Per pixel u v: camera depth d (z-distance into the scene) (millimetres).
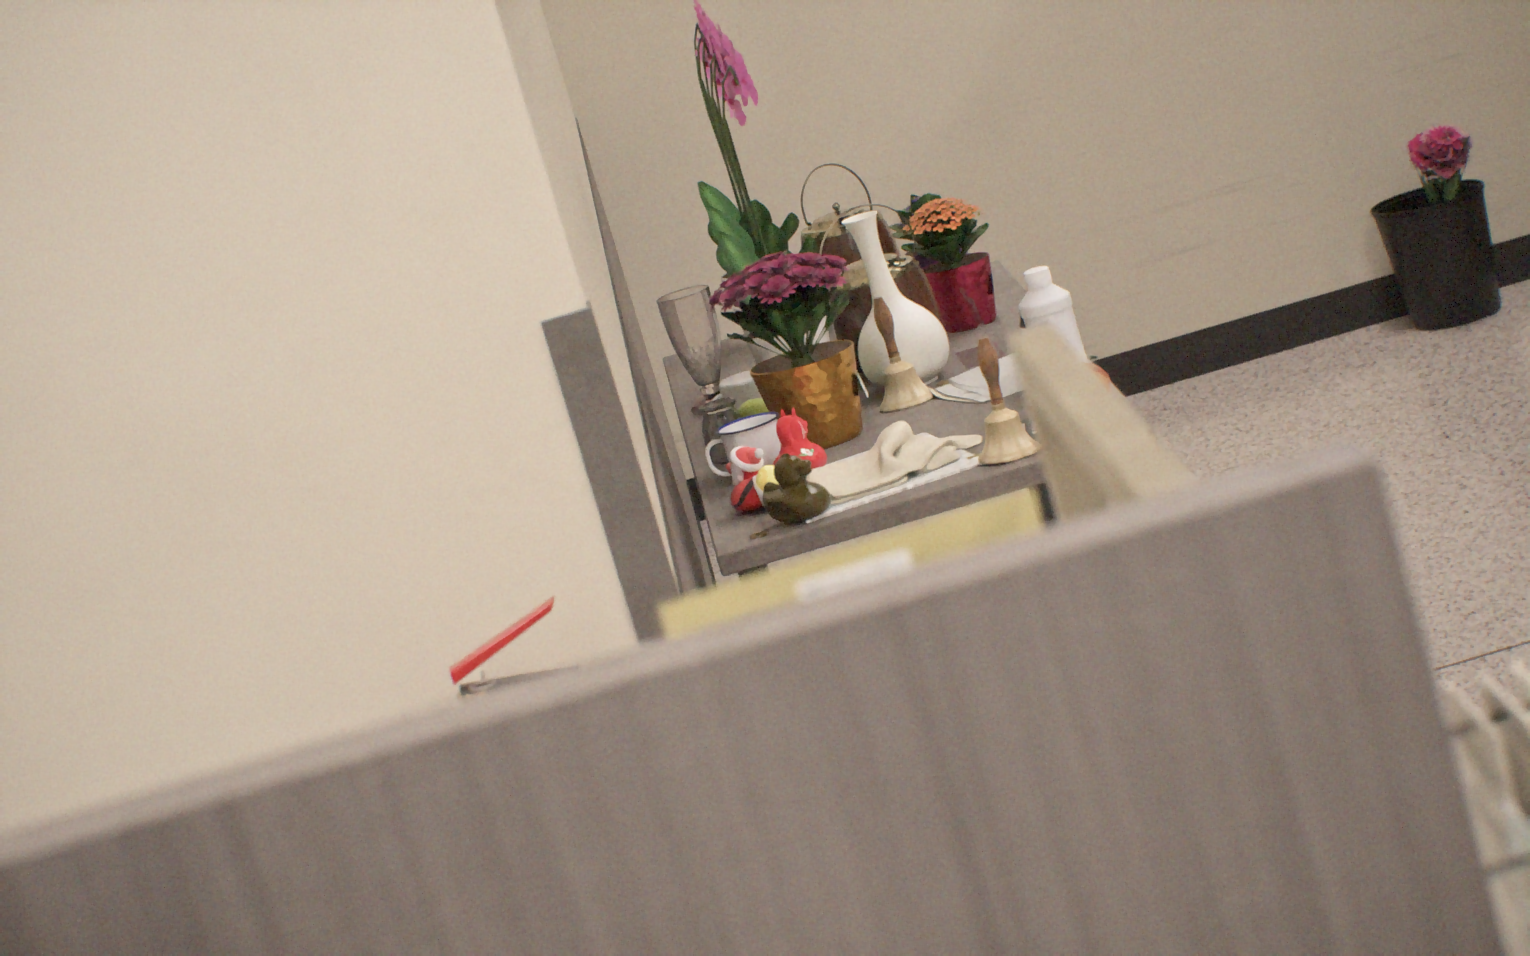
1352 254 9020
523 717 1333
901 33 8860
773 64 8853
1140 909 1360
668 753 1339
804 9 8835
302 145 3732
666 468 5975
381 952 1345
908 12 8852
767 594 1579
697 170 8886
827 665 1337
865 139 8898
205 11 3703
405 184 3745
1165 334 9026
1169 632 1342
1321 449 1370
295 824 1335
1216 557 1339
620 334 5576
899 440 5362
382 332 3770
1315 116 8956
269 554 3802
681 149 8875
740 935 1352
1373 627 1347
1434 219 8714
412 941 1345
